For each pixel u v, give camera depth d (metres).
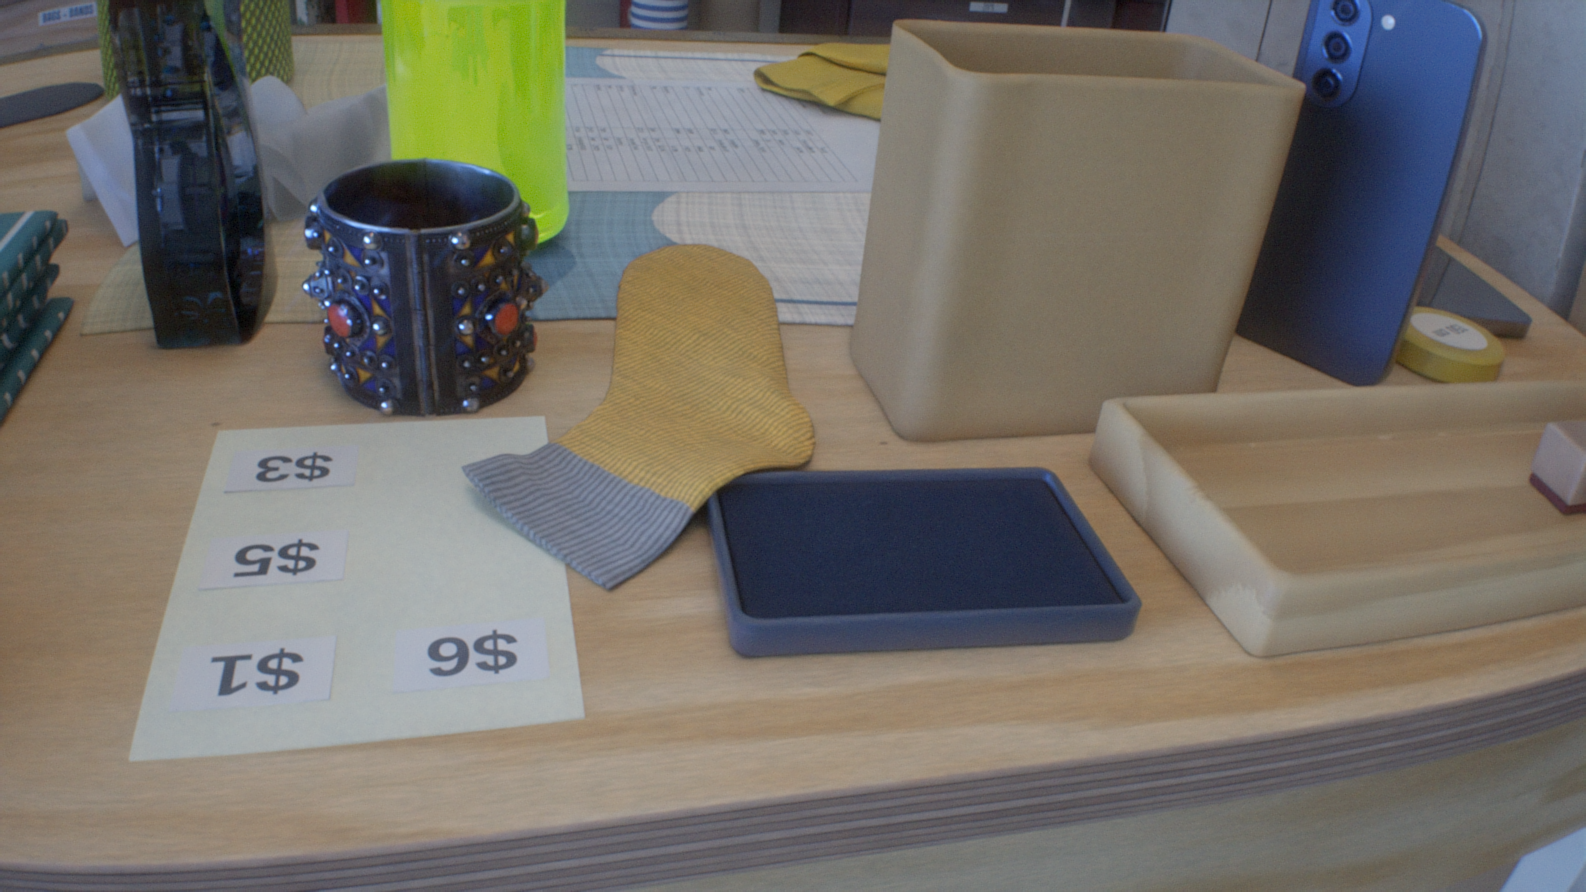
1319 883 0.404
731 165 0.619
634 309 0.451
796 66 0.761
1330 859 0.397
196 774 0.246
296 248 0.482
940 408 0.384
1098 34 0.398
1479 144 0.641
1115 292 0.377
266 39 0.639
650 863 0.258
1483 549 0.353
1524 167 0.605
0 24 1.576
